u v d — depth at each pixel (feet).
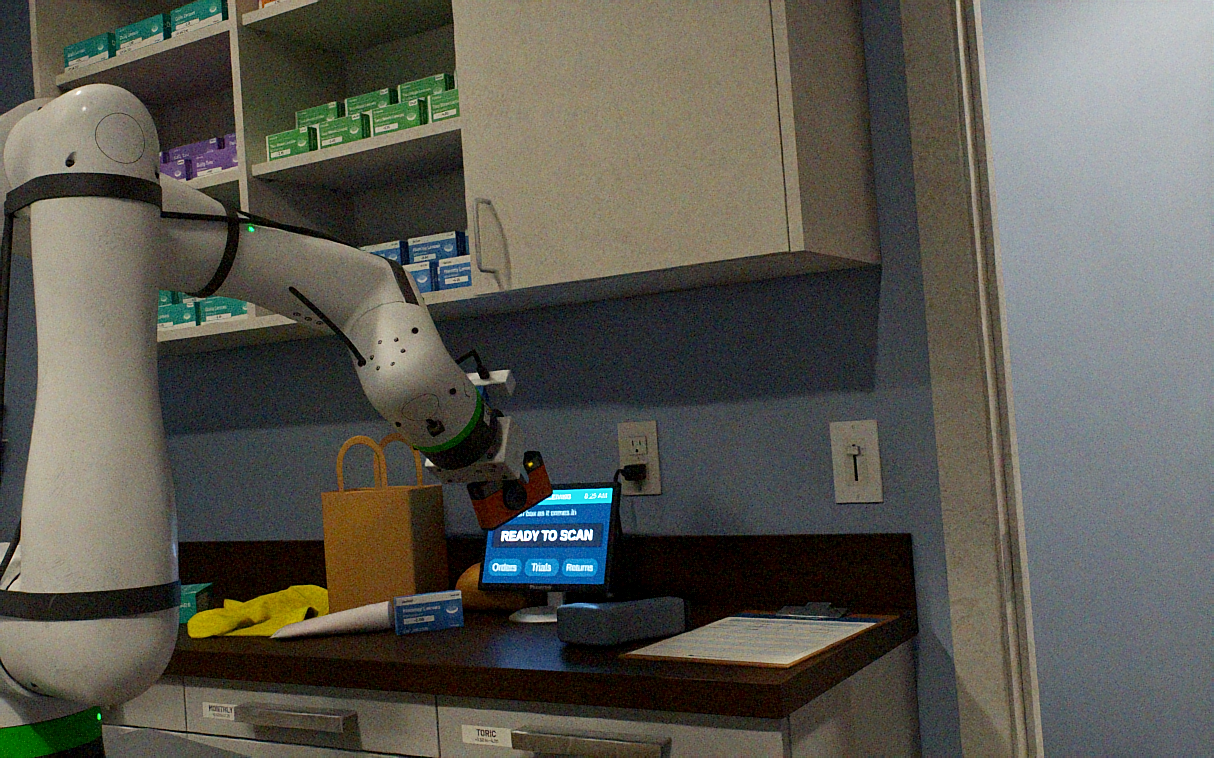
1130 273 9.274
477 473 5.091
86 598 3.247
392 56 7.095
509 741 4.943
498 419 5.084
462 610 5.912
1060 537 9.554
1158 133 9.165
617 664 4.773
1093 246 9.409
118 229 3.390
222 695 5.810
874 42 5.655
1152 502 9.210
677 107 5.145
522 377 6.698
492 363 6.802
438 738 5.143
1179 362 9.105
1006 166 9.740
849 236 5.305
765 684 4.284
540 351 6.635
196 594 6.730
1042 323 9.609
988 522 5.356
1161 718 9.191
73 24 7.614
